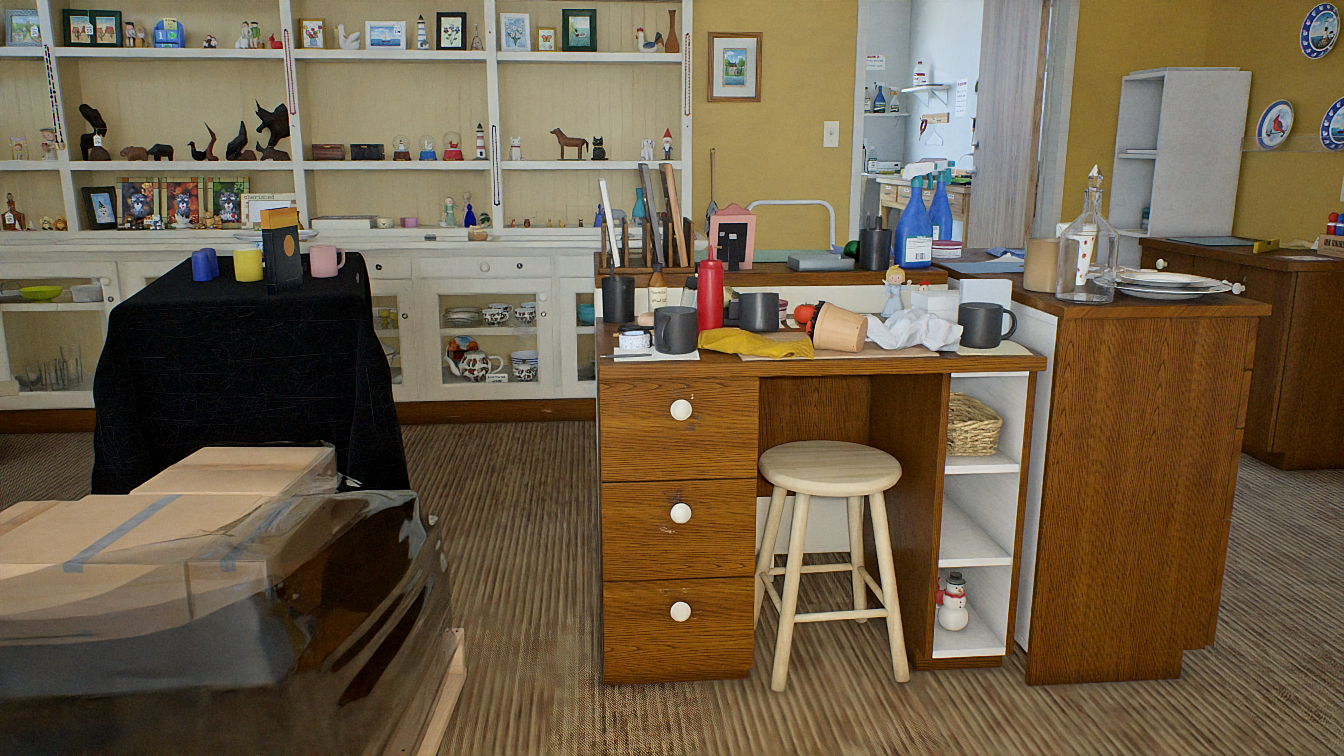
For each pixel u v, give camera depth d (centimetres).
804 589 260.3
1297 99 394.7
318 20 406.2
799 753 190.2
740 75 436.2
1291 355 345.0
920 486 214.1
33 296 393.0
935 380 203.5
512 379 428.3
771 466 212.9
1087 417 200.7
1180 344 198.8
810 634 236.4
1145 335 197.7
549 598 255.1
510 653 227.5
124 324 256.5
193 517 147.4
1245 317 198.7
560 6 423.1
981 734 196.4
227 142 423.9
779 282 246.3
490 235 422.6
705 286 204.6
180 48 395.3
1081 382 198.9
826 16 434.6
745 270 250.4
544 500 325.2
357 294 275.1
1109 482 204.4
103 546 136.7
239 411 269.5
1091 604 210.6
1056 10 451.6
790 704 206.9
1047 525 205.4
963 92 742.5
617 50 429.1
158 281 300.6
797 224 454.4
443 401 413.1
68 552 134.8
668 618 203.9
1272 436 351.7
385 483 279.8
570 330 410.0
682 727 198.7
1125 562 209.0
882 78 869.5
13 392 362.0
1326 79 379.0
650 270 244.4
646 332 203.1
